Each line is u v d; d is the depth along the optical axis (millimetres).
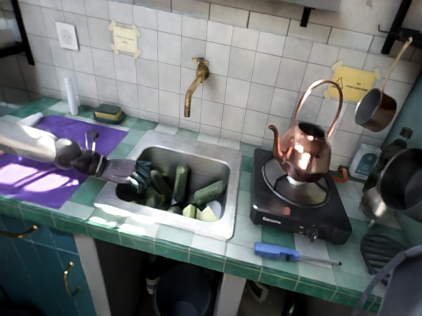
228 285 690
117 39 912
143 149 890
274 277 594
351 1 751
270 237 664
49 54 991
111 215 641
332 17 779
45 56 998
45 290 912
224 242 629
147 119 1063
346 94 871
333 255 649
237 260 594
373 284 460
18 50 953
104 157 687
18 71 1068
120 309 993
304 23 795
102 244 750
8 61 1052
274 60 859
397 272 439
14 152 579
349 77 842
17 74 1076
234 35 841
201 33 856
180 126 1052
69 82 951
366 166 927
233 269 606
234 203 739
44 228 717
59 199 655
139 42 907
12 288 951
